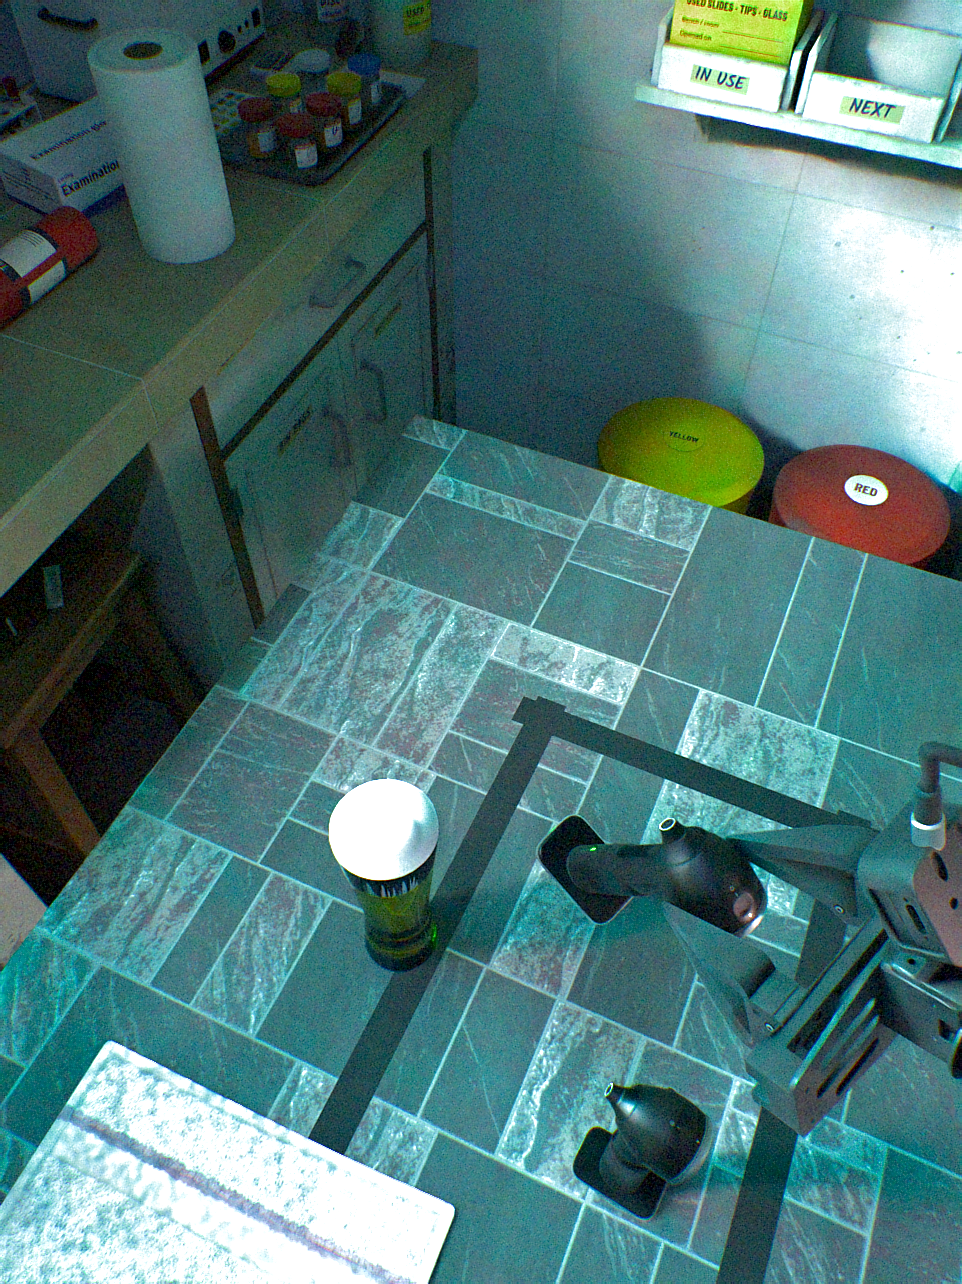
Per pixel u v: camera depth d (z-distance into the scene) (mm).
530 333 1978
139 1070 814
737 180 1592
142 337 1146
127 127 1104
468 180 1785
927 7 1323
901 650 1082
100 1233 745
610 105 1585
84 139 1278
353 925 893
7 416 1063
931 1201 767
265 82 1520
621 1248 747
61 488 1039
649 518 1197
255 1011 847
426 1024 842
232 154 1388
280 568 1673
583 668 1064
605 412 2049
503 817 958
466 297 1976
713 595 1126
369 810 706
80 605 1269
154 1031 837
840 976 431
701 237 1687
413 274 1775
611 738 1012
